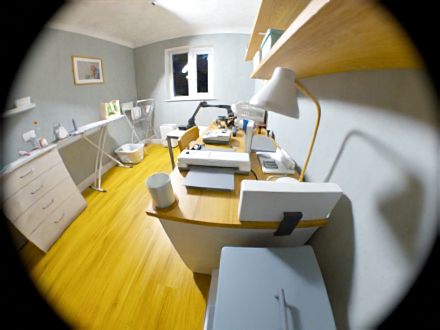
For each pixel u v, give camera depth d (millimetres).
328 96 377
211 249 488
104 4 539
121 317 367
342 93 303
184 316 472
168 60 2134
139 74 2147
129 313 407
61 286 336
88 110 1325
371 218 194
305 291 187
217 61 2004
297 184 323
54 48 516
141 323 376
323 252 339
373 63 142
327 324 109
